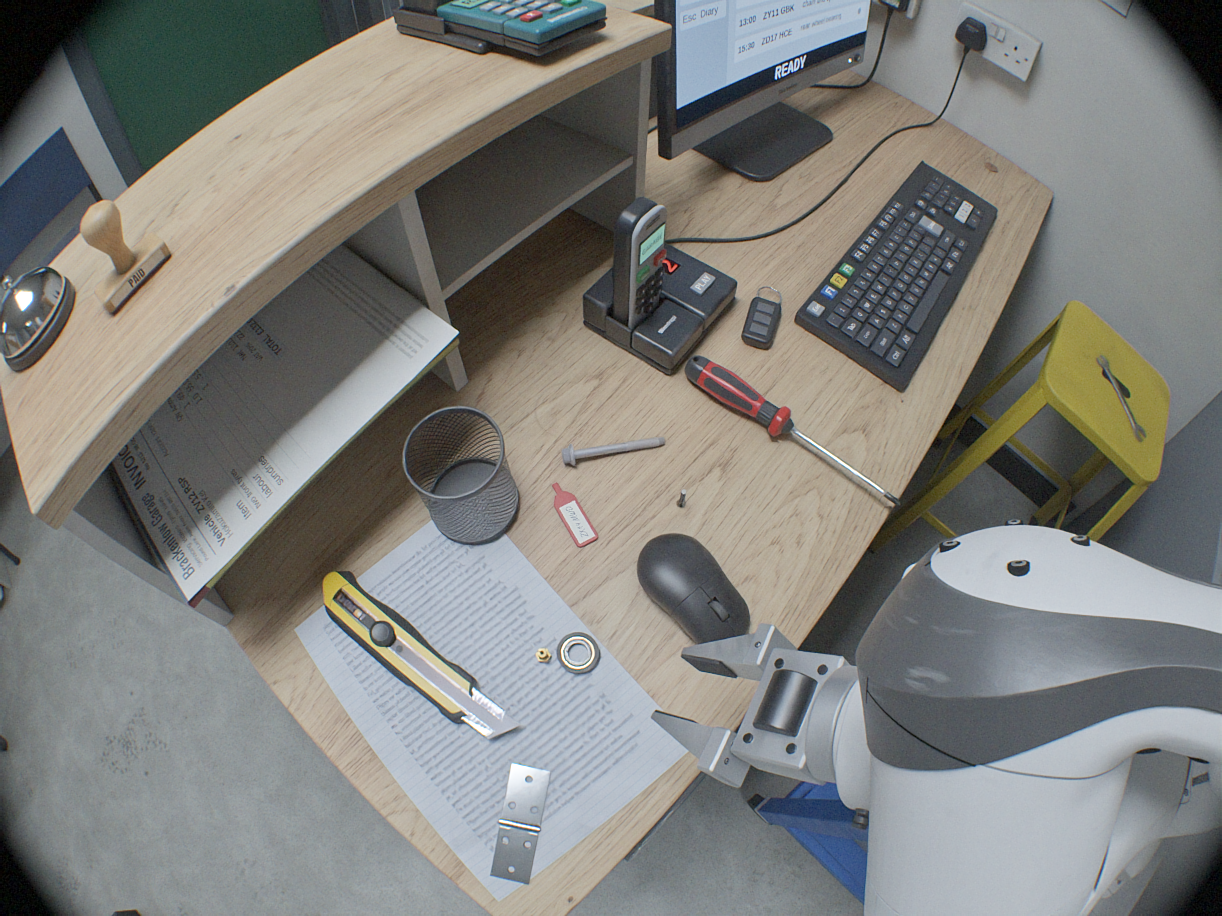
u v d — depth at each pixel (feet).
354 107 1.366
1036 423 4.204
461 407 1.697
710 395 2.108
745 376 2.144
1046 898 0.413
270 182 1.237
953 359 2.211
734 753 1.103
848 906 3.420
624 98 1.838
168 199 1.251
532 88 1.377
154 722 3.795
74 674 3.870
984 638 0.446
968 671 0.442
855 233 2.485
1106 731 0.372
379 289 1.692
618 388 2.114
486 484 1.606
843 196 2.594
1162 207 2.293
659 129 2.126
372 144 1.278
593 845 1.519
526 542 1.885
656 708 1.683
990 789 0.429
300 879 3.410
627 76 1.751
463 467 1.970
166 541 1.357
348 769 1.579
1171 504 2.794
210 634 4.145
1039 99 2.478
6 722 3.537
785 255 2.403
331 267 1.743
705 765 1.117
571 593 1.822
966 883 0.447
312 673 1.694
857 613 4.329
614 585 1.834
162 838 3.385
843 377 2.154
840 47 2.496
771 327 2.181
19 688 3.717
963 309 2.328
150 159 4.961
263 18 4.863
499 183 1.956
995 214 2.571
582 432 2.043
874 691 0.532
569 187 1.943
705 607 1.687
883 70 3.094
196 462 1.472
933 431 2.070
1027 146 2.776
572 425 2.053
